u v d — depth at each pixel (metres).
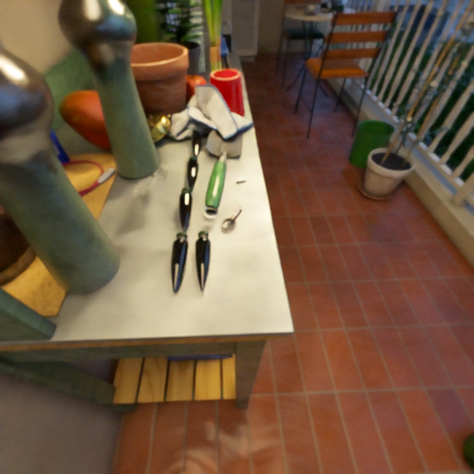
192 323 0.295
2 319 0.238
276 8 3.464
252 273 0.337
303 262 1.371
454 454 0.853
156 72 0.494
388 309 1.188
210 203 0.397
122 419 0.938
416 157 1.795
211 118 0.555
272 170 1.920
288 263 1.369
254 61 3.637
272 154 2.062
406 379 1.000
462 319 1.148
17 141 0.176
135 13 0.781
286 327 0.289
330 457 0.856
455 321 1.143
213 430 0.911
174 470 0.844
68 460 0.635
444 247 1.412
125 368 0.838
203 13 3.187
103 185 0.462
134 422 0.932
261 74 3.282
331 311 1.188
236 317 0.299
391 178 1.523
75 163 0.509
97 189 0.455
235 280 0.331
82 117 0.461
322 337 1.112
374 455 0.856
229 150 0.533
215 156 0.522
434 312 1.173
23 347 0.301
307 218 1.584
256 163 0.502
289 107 2.624
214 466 0.848
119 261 0.351
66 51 0.694
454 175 1.484
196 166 0.468
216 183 0.420
